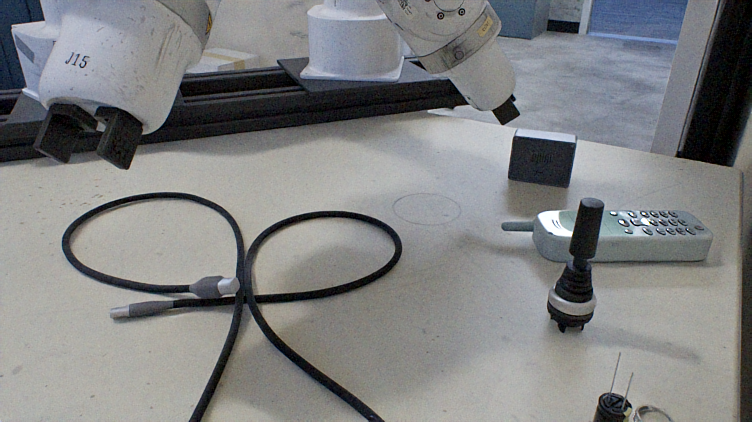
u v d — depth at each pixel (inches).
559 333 14.63
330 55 28.59
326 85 28.07
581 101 129.86
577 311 14.03
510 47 179.58
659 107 126.41
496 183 22.53
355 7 28.06
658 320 15.12
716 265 17.48
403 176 23.05
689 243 17.25
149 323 14.85
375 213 20.25
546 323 14.97
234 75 30.51
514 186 22.31
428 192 21.78
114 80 10.92
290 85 31.85
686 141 71.64
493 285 16.45
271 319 15.03
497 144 26.25
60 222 19.53
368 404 12.49
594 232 13.31
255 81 30.75
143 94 11.11
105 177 22.77
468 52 19.07
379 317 15.13
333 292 15.86
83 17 11.40
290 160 24.42
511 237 18.86
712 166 24.21
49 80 11.21
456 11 16.68
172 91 11.73
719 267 17.39
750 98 38.70
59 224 19.40
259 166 23.83
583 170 23.72
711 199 21.45
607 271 17.14
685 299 15.95
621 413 11.24
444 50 19.10
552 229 17.51
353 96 28.56
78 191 21.65
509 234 19.03
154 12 11.27
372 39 28.14
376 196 21.44
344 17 28.04
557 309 14.30
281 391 12.80
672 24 217.61
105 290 16.10
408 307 15.52
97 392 12.74
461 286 16.40
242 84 30.56
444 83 30.15
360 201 21.07
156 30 11.37
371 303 15.66
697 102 69.26
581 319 14.19
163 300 15.71
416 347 14.12
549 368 13.51
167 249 18.04
